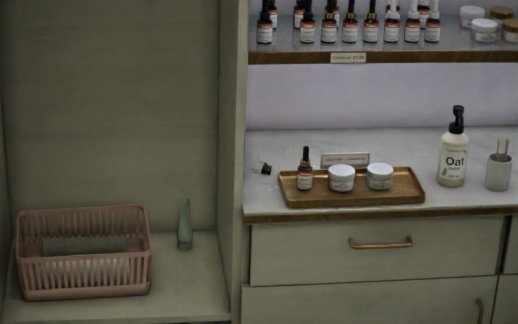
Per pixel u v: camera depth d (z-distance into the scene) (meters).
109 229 2.714
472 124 2.706
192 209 2.718
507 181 2.394
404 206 2.323
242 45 2.143
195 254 2.644
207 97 2.589
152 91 2.564
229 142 2.350
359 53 2.317
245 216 2.279
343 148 2.566
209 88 2.579
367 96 2.635
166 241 2.694
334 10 2.415
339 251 2.362
